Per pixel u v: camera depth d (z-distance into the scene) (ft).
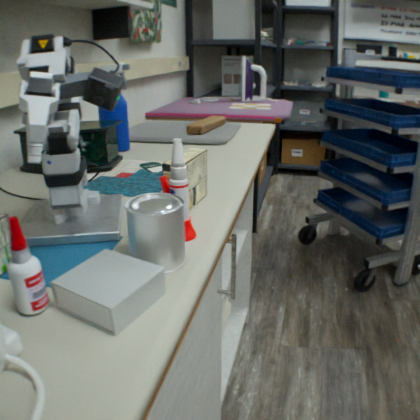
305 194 10.849
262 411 4.175
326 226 8.872
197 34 8.318
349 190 6.647
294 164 12.482
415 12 11.020
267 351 5.148
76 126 1.829
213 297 2.708
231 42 7.337
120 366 1.092
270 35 11.284
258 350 5.174
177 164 1.753
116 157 3.128
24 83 1.314
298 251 7.802
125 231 1.960
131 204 1.574
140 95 5.723
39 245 1.794
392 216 6.954
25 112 1.425
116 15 4.076
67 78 1.472
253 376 4.716
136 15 4.900
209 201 2.334
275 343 5.295
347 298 6.226
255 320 5.800
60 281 1.314
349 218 6.822
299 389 4.466
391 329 5.401
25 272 1.233
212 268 1.756
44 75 1.360
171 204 1.598
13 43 2.991
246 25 7.459
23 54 1.441
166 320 1.306
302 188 11.316
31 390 0.977
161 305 1.384
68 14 3.704
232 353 4.699
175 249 1.575
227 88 8.821
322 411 4.113
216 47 10.137
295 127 11.892
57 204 1.857
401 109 6.754
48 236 1.789
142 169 2.960
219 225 2.031
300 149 12.310
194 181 2.192
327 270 7.084
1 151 3.028
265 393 4.437
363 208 7.342
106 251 1.524
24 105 1.285
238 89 8.769
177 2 6.867
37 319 1.283
